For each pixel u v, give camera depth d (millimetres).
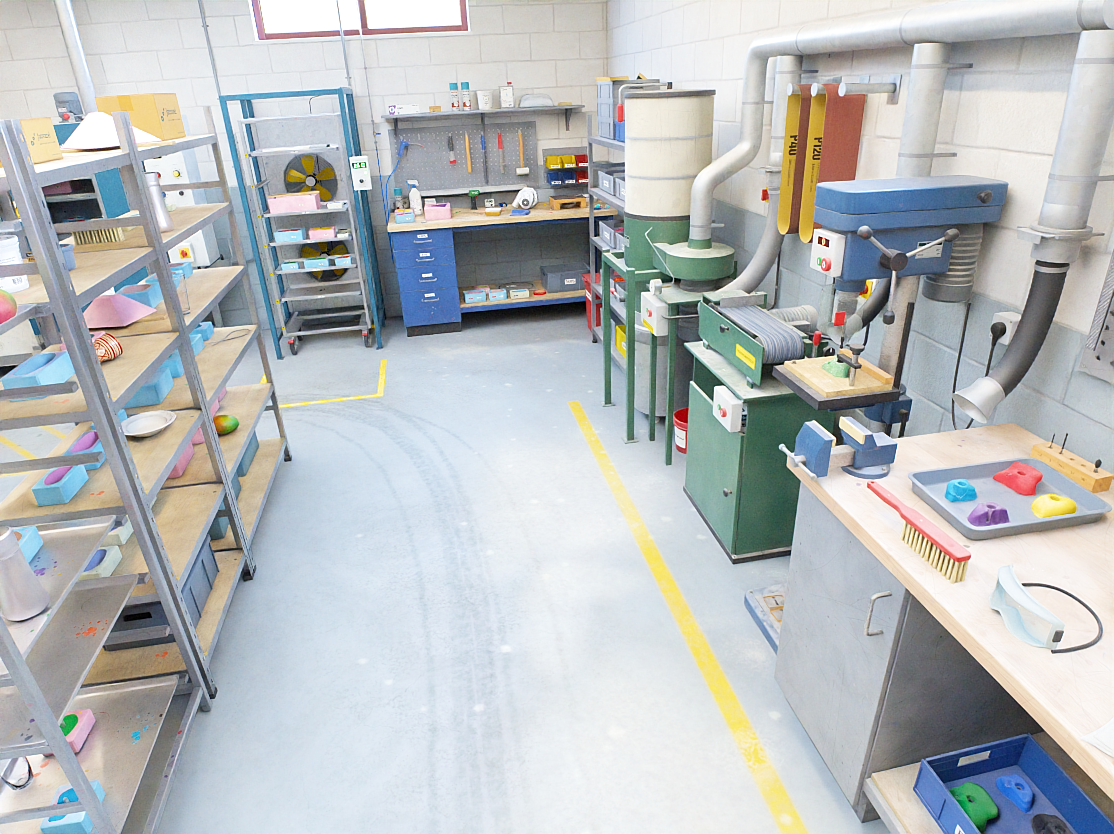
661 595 2684
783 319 2814
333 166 5327
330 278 5672
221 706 2265
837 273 1869
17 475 3768
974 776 1663
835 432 2905
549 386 4589
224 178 3138
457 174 5725
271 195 5016
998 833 1530
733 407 2543
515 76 5509
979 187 1798
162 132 2711
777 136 2805
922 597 1333
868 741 1649
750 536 2812
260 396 3452
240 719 2214
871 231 1739
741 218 3536
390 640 2519
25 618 1527
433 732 2147
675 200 3372
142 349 2253
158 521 2451
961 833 1486
